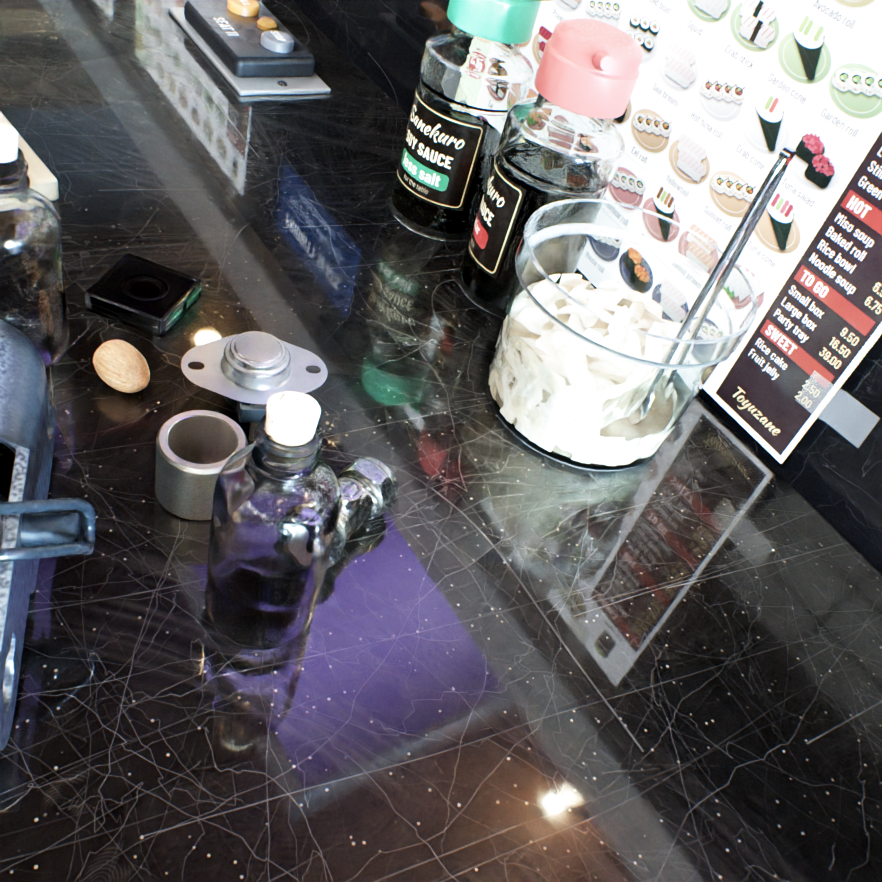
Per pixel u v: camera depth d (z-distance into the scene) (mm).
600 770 303
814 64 380
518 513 381
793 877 292
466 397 427
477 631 332
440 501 375
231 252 466
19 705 272
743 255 432
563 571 363
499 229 452
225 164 528
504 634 334
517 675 322
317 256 482
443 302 480
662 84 448
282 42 614
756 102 407
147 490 342
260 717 287
